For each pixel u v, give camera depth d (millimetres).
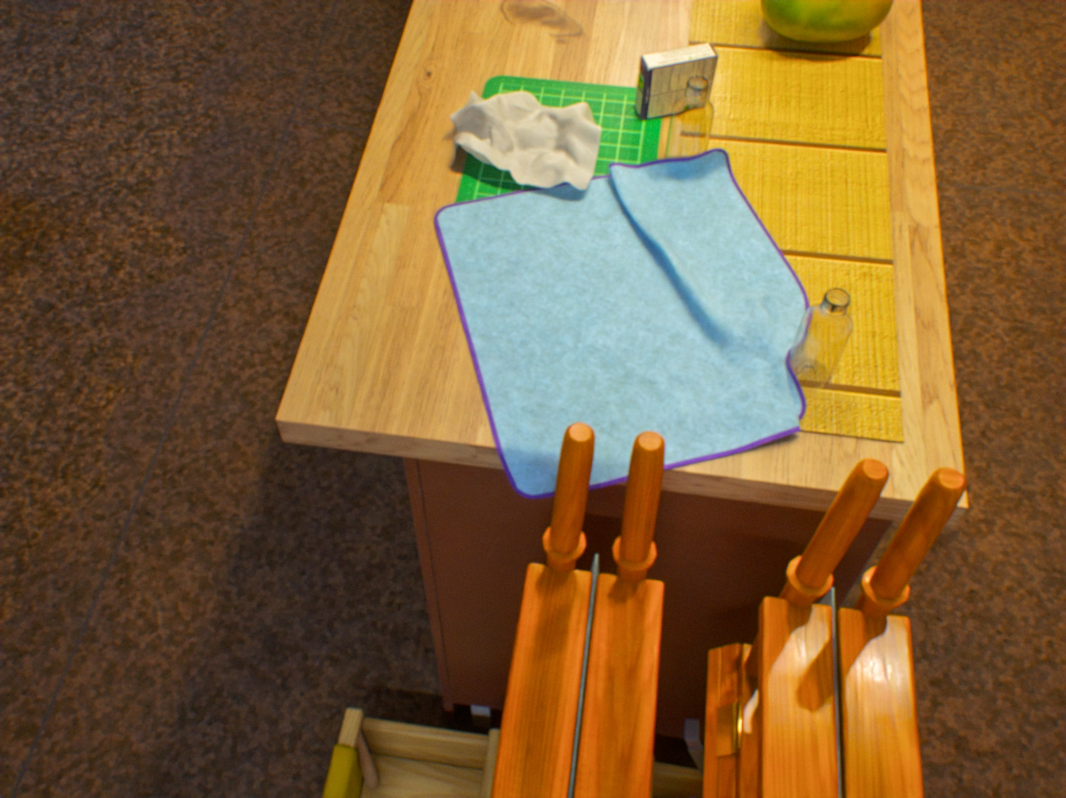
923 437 1011
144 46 2803
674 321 1087
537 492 1021
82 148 2583
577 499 815
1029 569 1944
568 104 1282
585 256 1139
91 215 2457
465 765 1721
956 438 1010
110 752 1761
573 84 1303
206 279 2349
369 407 1033
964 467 2066
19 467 2072
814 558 839
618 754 836
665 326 1083
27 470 2068
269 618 1892
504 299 1109
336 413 1029
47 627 1886
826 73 1309
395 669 1837
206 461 2079
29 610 1904
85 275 2354
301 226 2440
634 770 829
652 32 1362
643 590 915
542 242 1152
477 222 1169
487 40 1355
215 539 1982
